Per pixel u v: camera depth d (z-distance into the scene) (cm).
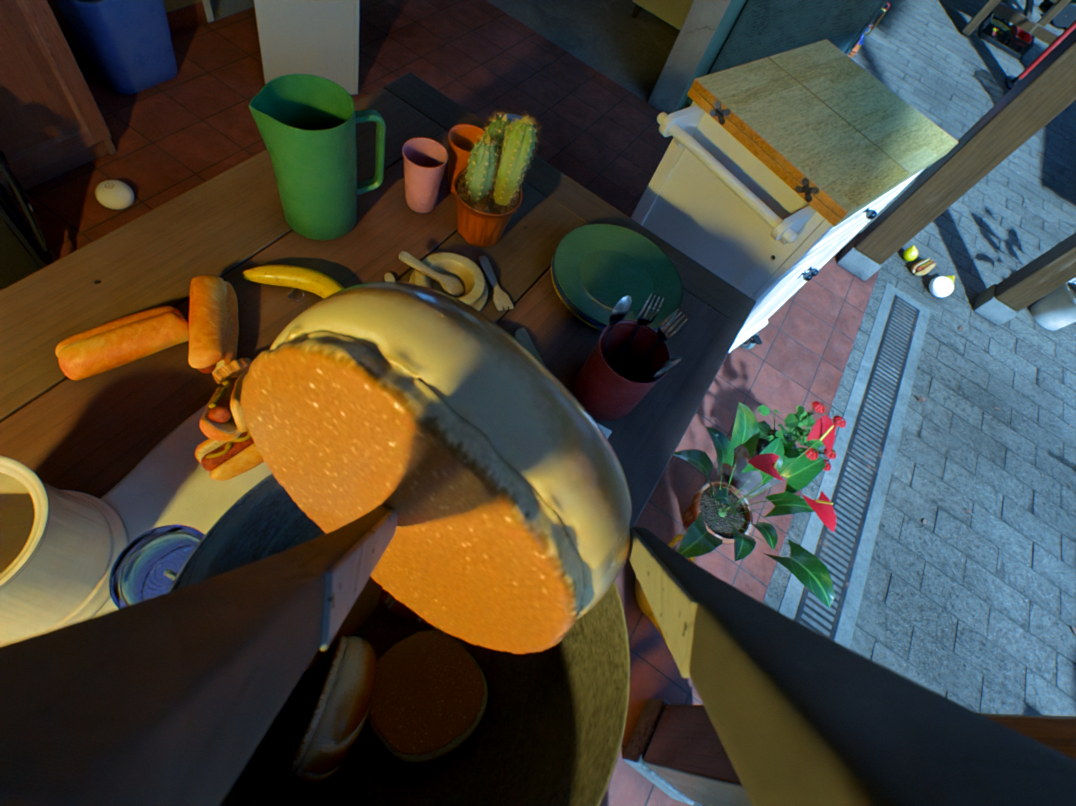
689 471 175.9
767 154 114.9
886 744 5.1
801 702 5.8
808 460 148.0
